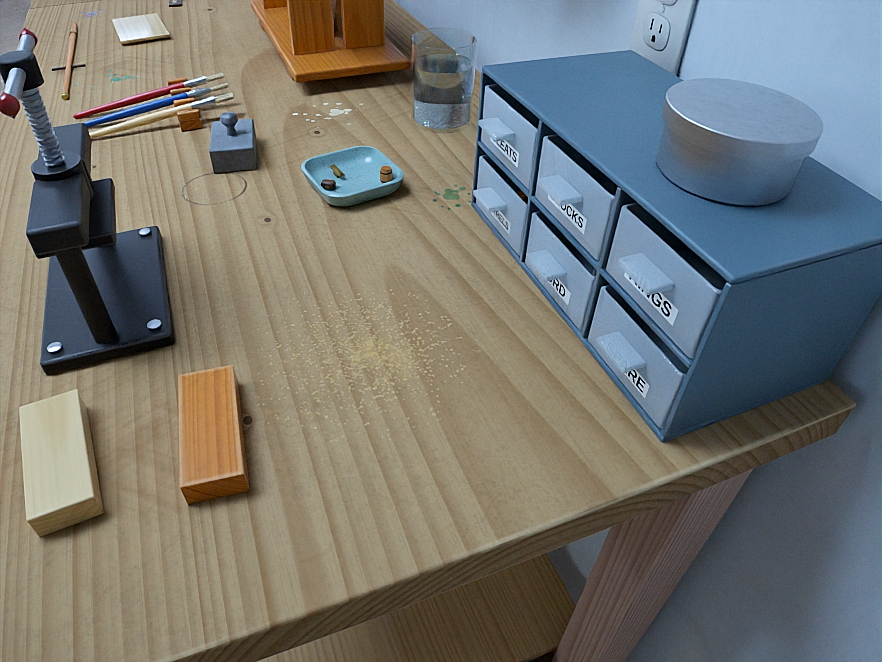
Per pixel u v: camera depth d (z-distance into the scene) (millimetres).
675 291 405
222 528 348
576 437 403
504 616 908
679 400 374
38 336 454
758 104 365
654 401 421
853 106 401
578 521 367
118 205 586
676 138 363
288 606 317
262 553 338
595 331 453
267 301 491
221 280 508
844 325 397
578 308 468
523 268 529
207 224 566
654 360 395
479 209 589
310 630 327
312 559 337
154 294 474
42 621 305
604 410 420
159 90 740
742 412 421
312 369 439
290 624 314
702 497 515
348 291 503
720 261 320
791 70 438
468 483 375
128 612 311
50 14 1019
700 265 427
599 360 449
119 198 595
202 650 300
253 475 374
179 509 355
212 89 733
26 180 617
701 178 358
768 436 408
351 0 785
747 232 341
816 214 358
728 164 345
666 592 671
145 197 597
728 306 324
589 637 767
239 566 332
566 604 923
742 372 381
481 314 488
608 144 412
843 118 410
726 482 515
